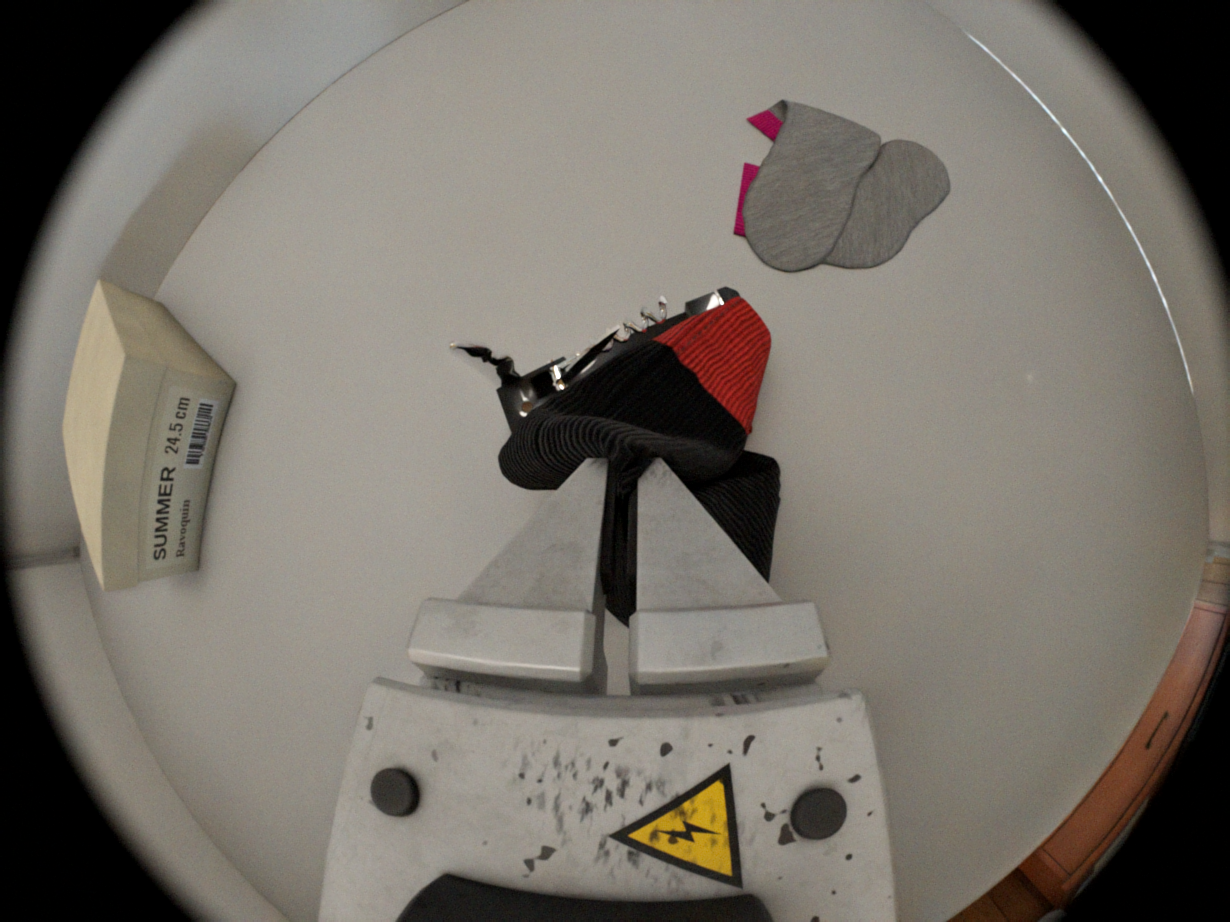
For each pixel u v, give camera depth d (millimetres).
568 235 187
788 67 184
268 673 192
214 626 198
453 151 194
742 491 146
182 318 212
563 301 186
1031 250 168
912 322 175
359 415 191
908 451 174
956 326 173
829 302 178
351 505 190
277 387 196
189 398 159
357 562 189
